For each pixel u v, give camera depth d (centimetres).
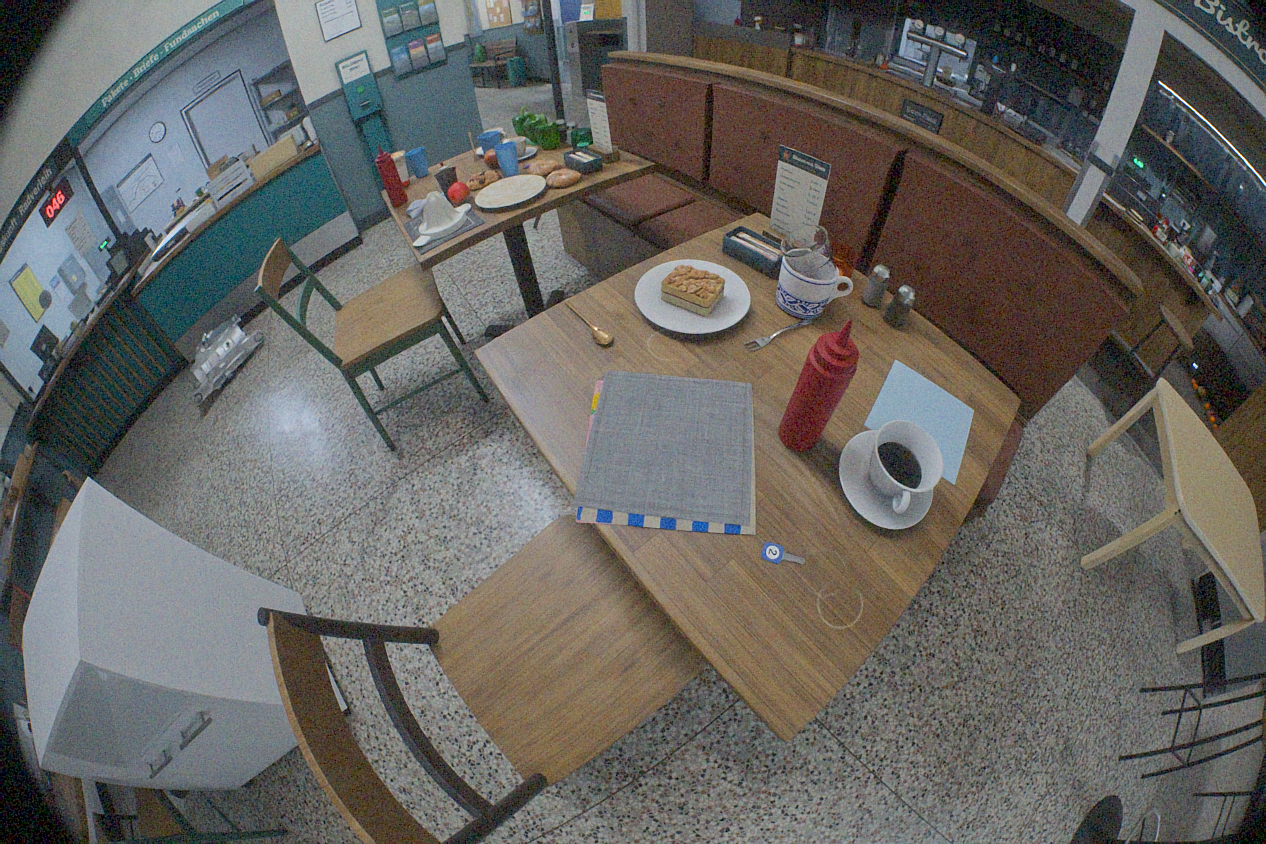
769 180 118.3
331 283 208.3
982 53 226.2
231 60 176.6
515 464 135.7
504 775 80.6
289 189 166.8
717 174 134.4
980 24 202.3
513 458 137.0
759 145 112.0
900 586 41.5
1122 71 48.0
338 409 150.4
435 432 143.2
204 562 60.6
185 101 159.5
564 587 69.8
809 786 77.9
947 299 92.1
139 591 32.5
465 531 122.0
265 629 70.9
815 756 83.0
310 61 130.0
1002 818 56.5
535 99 434.3
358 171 210.9
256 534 115.3
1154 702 55.4
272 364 169.9
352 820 19.9
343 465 134.8
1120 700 64.7
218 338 151.6
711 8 270.5
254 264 176.7
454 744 84.4
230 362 158.4
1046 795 55.3
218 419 149.1
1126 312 48.4
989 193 69.9
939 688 88.9
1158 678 61.0
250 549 111.3
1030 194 61.1
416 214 93.2
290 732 64.3
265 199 157.6
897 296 61.2
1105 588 93.9
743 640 39.5
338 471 133.3
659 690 59.7
